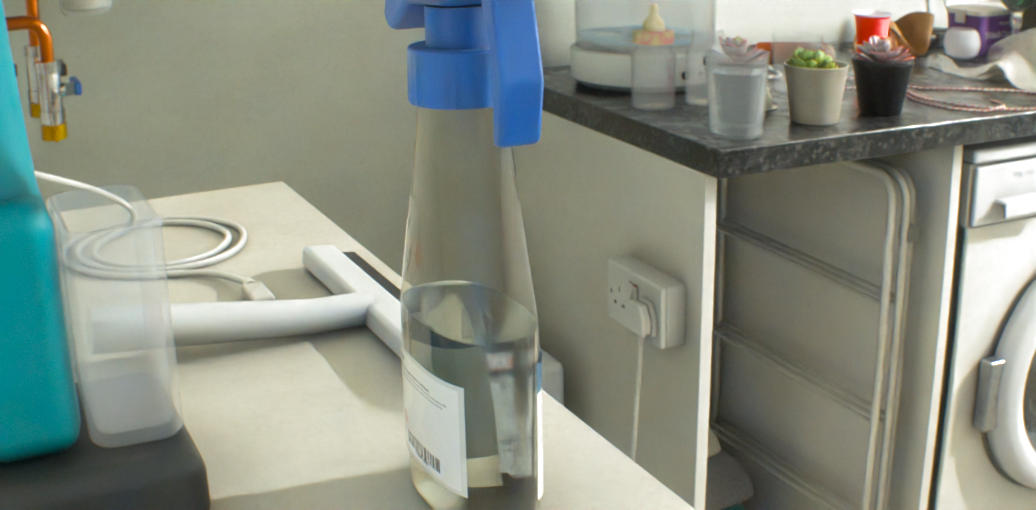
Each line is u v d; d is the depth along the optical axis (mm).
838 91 1734
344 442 504
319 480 474
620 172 1842
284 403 540
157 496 423
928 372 1952
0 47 393
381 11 2042
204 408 535
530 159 2101
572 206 1992
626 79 1940
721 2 2322
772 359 2254
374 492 465
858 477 2148
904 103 1893
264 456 492
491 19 371
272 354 592
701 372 1729
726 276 2433
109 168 1913
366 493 464
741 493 2185
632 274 1774
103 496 414
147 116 1919
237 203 841
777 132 1704
